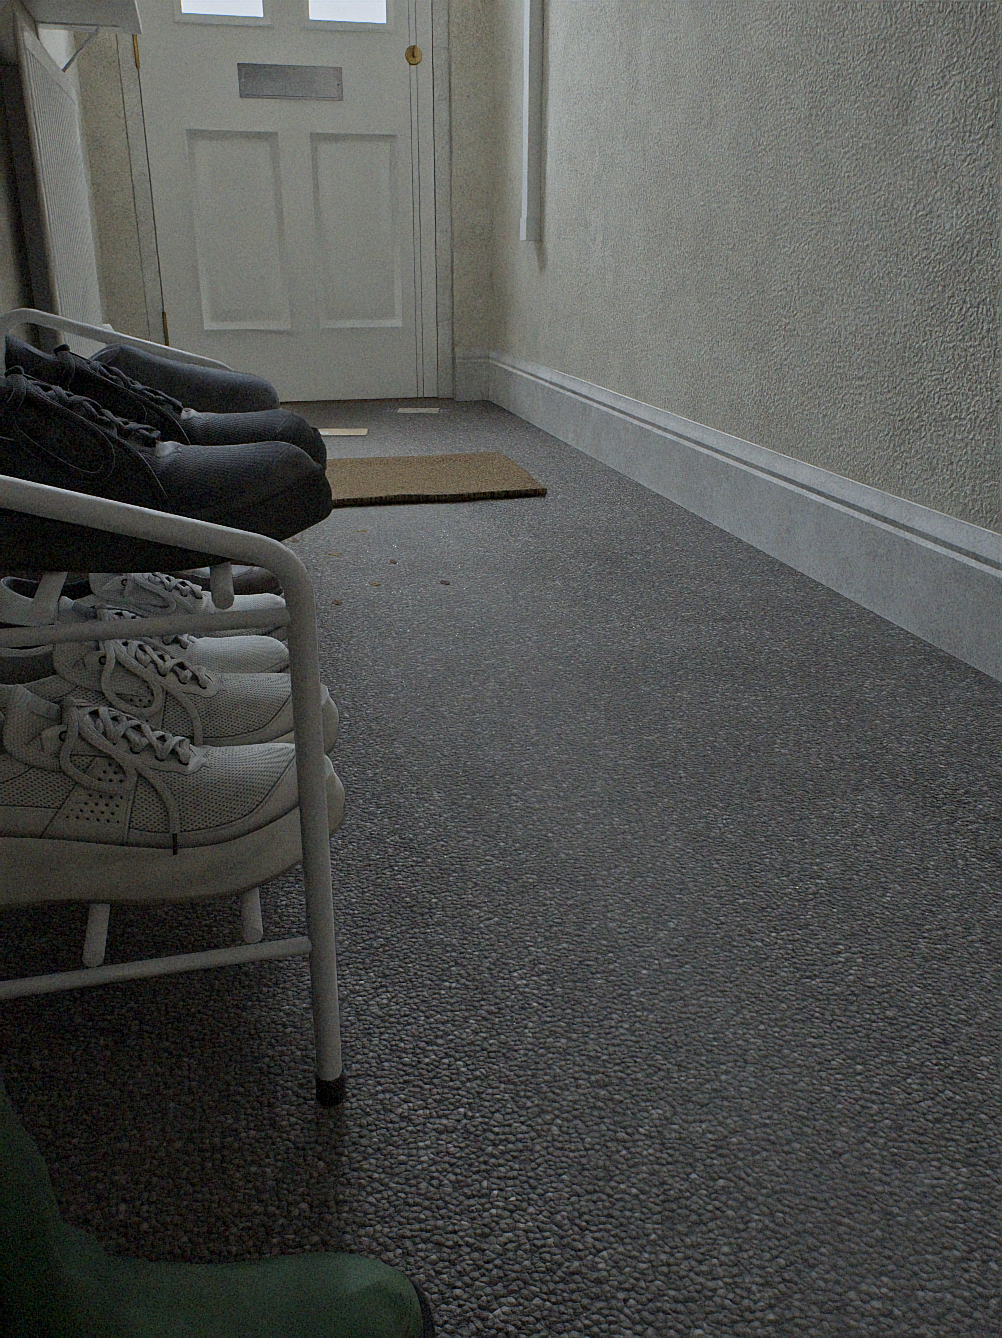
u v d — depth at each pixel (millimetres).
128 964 645
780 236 1830
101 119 3166
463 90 3374
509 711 1288
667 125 2215
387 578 1785
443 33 3339
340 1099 707
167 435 726
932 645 1498
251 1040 763
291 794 700
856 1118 698
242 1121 694
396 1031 772
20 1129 447
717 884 947
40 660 816
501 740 1214
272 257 3447
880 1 1526
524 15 2919
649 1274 594
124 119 3180
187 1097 713
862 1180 653
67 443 598
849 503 1671
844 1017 787
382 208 3474
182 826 672
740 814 1061
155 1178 653
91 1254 476
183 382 982
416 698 1324
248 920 664
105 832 670
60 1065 741
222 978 826
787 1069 738
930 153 1450
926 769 1151
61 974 636
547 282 3046
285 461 640
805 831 1031
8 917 900
